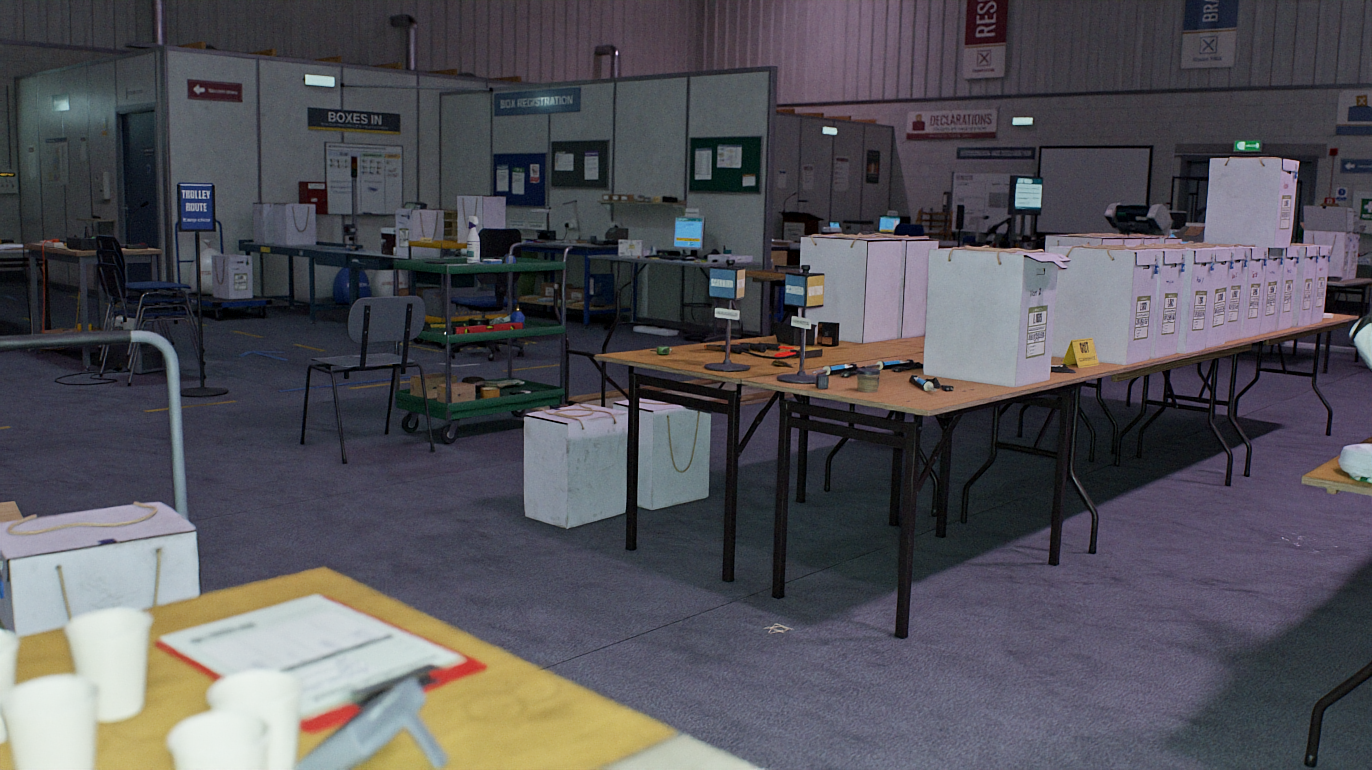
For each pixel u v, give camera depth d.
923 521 4.691
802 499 4.932
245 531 4.293
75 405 6.643
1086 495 4.298
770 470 5.518
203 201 7.010
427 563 3.991
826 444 6.143
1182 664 3.247
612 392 7.300
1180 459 5.979
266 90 12.246
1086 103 18.362
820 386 3.483
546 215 12.663
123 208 12.421
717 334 10.429
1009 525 4.659
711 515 4.704
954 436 6.442
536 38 21.032
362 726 0.979
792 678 3.108
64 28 15.151
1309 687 3.092
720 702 2.947
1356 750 2.719
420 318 5.586
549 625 3.447
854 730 2.804
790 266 8.025
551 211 12.598
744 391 7.670
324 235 12.969
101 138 12.784
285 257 12.655
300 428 6.185
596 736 1.114
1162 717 2.900
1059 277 4.354
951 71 19.994
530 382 6.579
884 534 4.493
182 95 11.594
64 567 2.065
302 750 1.064
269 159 12.373
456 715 1.150
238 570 3.849
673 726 2.804
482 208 9.659
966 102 19.847
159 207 11.775
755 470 5.510
